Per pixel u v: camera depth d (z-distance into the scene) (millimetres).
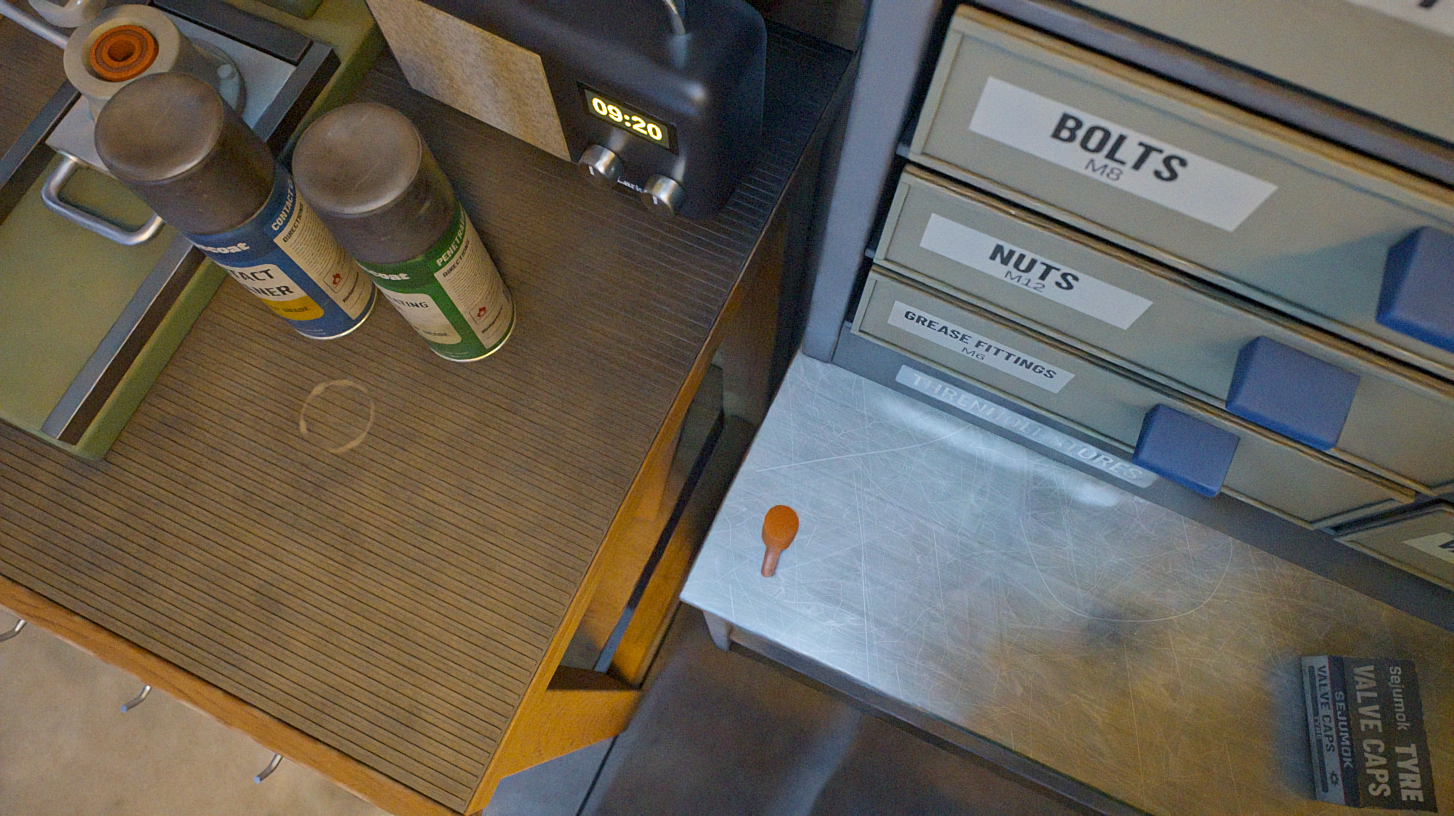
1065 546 583
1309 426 363
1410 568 500
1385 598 566
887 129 359
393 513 584
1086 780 544
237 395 606
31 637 1431
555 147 613
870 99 347
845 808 1375
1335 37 243
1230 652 565
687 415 1404
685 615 1453
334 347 616
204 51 596
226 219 465
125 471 590
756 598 572
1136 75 280
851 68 696
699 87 499
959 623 569
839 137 844
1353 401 384
